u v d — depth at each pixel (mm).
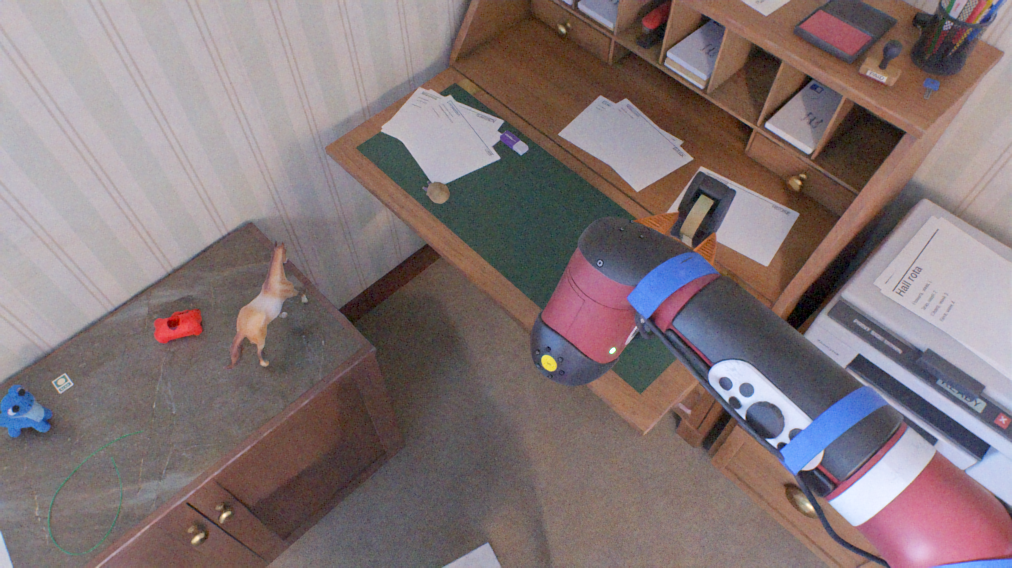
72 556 1179
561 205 1395
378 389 1513
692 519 1821
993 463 1179
